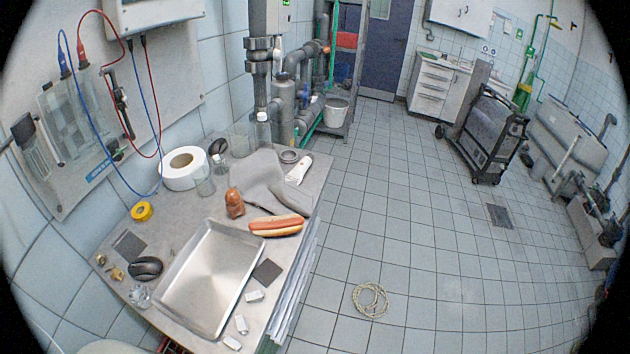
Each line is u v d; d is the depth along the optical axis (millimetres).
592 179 1355
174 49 517
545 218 1534
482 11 1931
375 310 1062
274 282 408
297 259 508
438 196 1784
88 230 365
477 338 840
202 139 785
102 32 285
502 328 842
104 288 402
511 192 1853
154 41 440
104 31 289
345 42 1719
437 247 1382
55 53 192
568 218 1494
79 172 325
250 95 1047
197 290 371
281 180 573
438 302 1069
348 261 1309
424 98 2765
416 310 1045
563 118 1657
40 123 185
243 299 374
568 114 1768
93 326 329
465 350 800
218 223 475
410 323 987
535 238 1360
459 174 2045
